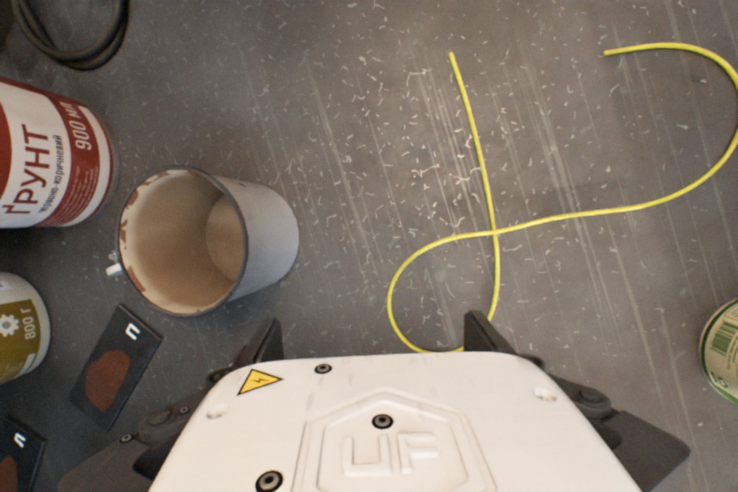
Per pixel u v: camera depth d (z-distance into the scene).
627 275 0.242
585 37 0.235
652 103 0.231
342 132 0.272
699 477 0.244
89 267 0.326
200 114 0.293
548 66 0.241
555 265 0.250
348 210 0.276
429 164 0.261
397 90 0.261
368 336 0.281
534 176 0.248
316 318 0.288
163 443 0.112
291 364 0.110
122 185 0.313
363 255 0.276
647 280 0.240
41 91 0.273
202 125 0.293
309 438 0.081
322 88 0.272
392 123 0.264
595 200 0.242
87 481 0.097
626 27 0.231
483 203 0.256
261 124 0.283
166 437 0.113
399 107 0.262
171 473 0.074
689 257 0.234
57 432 0.350
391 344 0.278
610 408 0.119
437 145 0.259
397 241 0.270
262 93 0.281
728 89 0.223
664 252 0.237
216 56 0.286
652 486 0.092
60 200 0.276
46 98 0.269
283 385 0.100
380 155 0.267
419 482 0.069
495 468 0.071
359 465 0.072
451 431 0.082
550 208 0.248
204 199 0.277
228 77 0.286
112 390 0.326
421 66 0.257
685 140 0.229
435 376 0.102
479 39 0.248
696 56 0.225
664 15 0.226
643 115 0.233
